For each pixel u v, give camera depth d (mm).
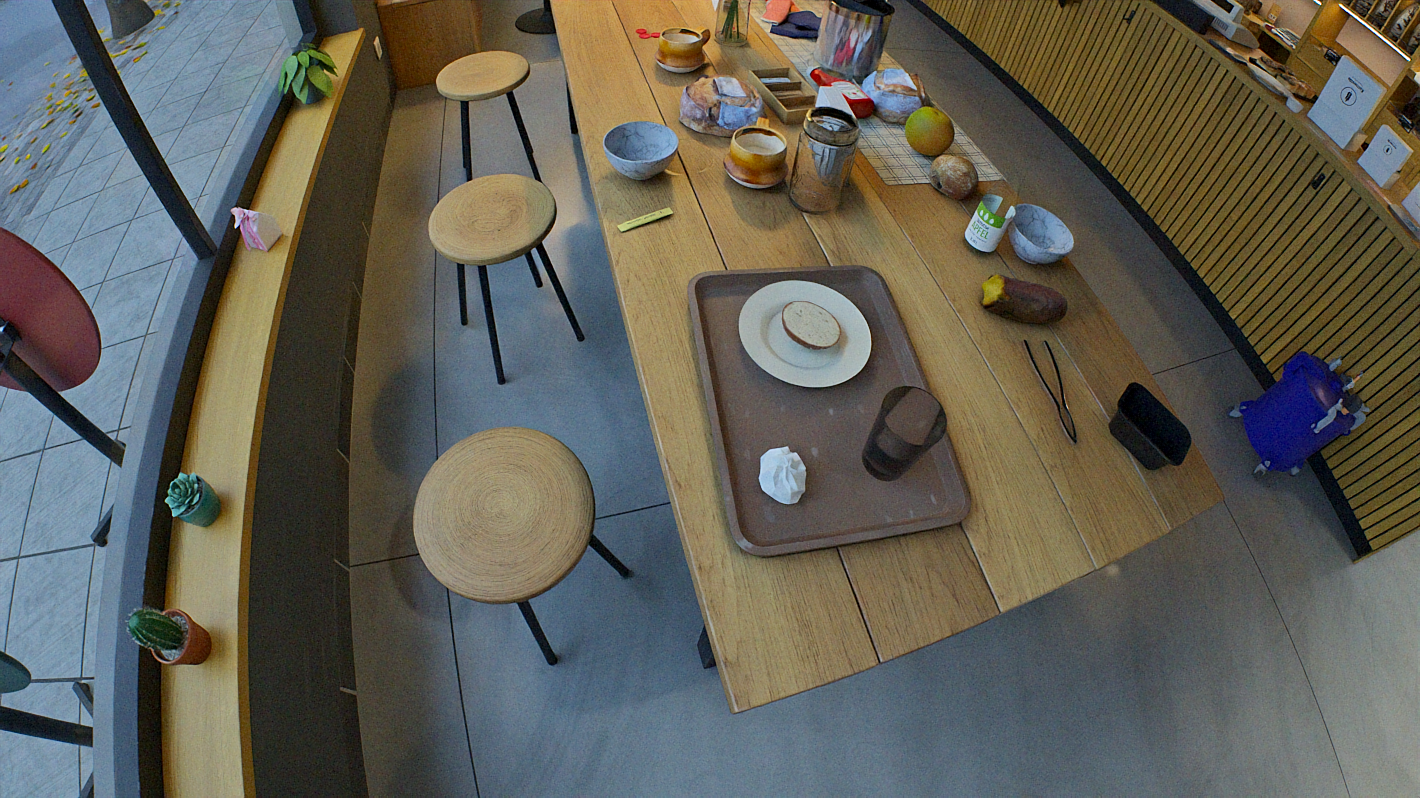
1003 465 756
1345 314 1477
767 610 630
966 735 1214
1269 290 1789
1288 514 1607
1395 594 1430
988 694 1269
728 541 671
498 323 1752
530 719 1170
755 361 784
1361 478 1484
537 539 944
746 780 1141
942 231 1013
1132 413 814
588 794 1096
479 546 926
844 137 859
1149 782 1134
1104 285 2135
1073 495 739
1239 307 1946
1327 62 2279
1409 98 1990
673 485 703
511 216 1360
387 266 1849
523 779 1097
